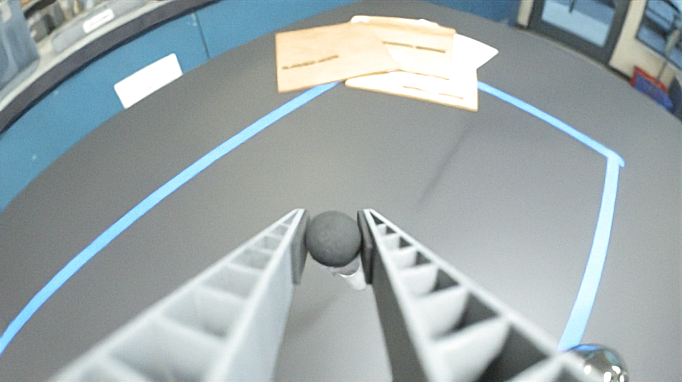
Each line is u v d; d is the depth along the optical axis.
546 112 0.425
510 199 0.315
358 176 0.347
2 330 0.194
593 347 0.171
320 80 0.483
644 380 0.156
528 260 0.265
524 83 0.485
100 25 0.508
